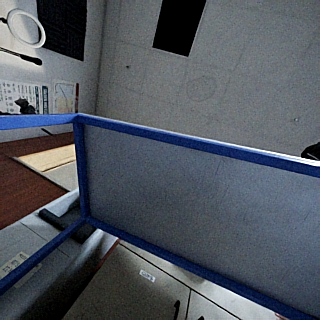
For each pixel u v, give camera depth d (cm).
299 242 37.7
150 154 45.0
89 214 66.4
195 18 180.4
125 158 48.9
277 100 178.3
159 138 39.5
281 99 176.7
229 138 210.9
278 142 191.4
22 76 161.3
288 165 31.0
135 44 215.0
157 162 45.0
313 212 34.4
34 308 44.9
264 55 169.6
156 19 195.7
